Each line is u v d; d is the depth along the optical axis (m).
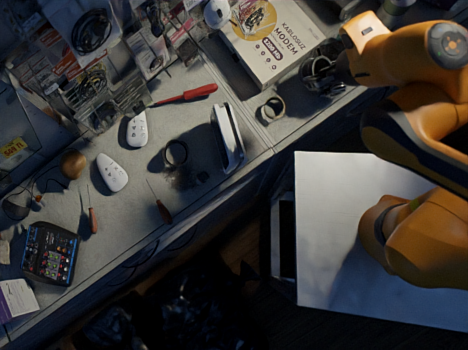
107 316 1.852
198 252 2.092
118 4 1.019
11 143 0.949
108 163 1.311
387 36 0.730
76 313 1.817
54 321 1.576
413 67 0.663
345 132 1.892
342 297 1.080
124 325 1.841
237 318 1.718
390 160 0.698
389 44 0.702
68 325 2.179
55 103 1.230
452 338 1.667
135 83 1.078
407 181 1.087
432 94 0.667
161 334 1.784
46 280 1.295
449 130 0.669
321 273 1.109
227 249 2.046
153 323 1.830
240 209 2.067
